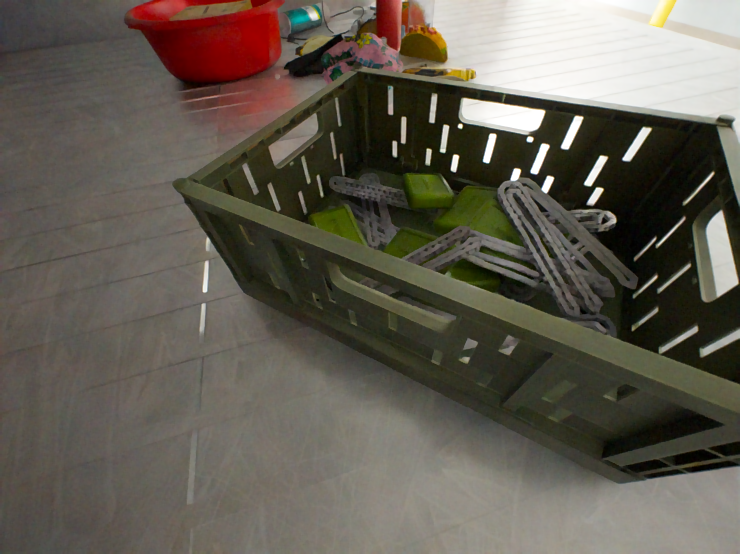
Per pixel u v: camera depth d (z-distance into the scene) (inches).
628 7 123.05
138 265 15.68
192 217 17.92
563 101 12.41
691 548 8.15
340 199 18.10
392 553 8.33
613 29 36.15
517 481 9.25
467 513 8.83
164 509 9.23
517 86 27.36
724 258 14.11
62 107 29.35
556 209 12.92
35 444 10.55
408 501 9.07
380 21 32.13
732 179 8.78
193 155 22.34
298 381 11.45
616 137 12.50
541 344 6.26
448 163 17.04
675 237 10.71
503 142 14.81
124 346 12.78
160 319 13.54
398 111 16.32
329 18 43.30
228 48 28.74
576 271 11.66
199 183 10.19
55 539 8.91
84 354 12.63
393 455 9.79
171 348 12.62
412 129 16.66
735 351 6.66
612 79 27.33
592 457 8.65
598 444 8.64
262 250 10.72
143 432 10.58
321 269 9.52
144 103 29.00
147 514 9.17
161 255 16.06
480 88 13.60
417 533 8.61
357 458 9.78
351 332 11.35
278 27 32.36
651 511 8.66
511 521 8.64
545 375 7.12
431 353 9.93
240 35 28.52
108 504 9.37
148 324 13.40
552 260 12.15
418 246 12.92
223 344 12.56
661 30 35.22
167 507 9.26
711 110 22.85
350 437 10.22
